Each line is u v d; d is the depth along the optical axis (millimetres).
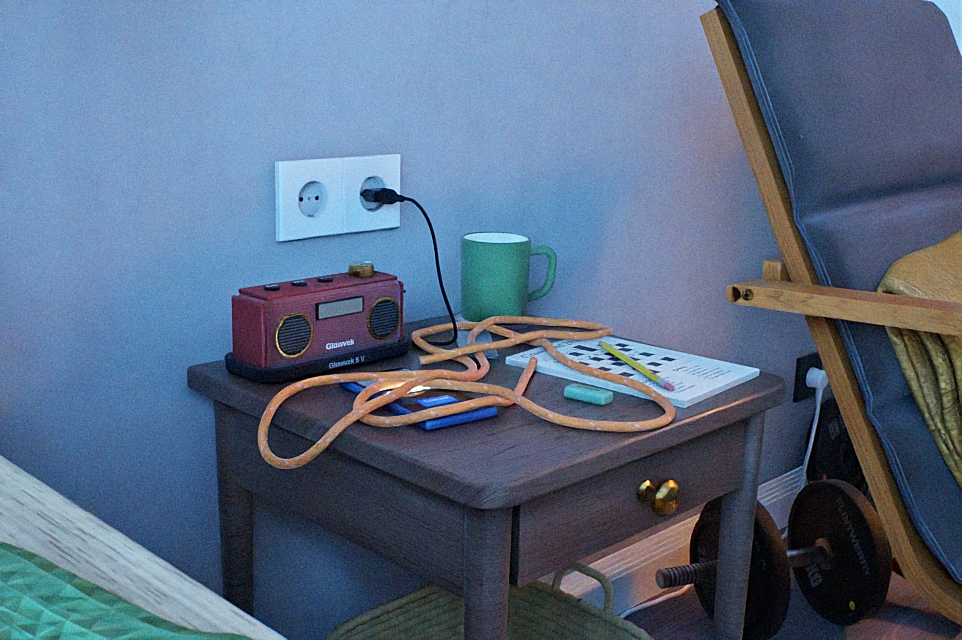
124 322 1106
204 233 1151
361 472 985
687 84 1687
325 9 1205
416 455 900
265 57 1164
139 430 1140
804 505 1834
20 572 238
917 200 1400
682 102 1687
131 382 1124
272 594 1302
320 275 1267
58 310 1056
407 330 1290
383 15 1261
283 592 1314
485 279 1290
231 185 1163
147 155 1091
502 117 1424
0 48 974
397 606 1279
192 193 1133
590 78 1529
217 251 1166
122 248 1090
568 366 1127
